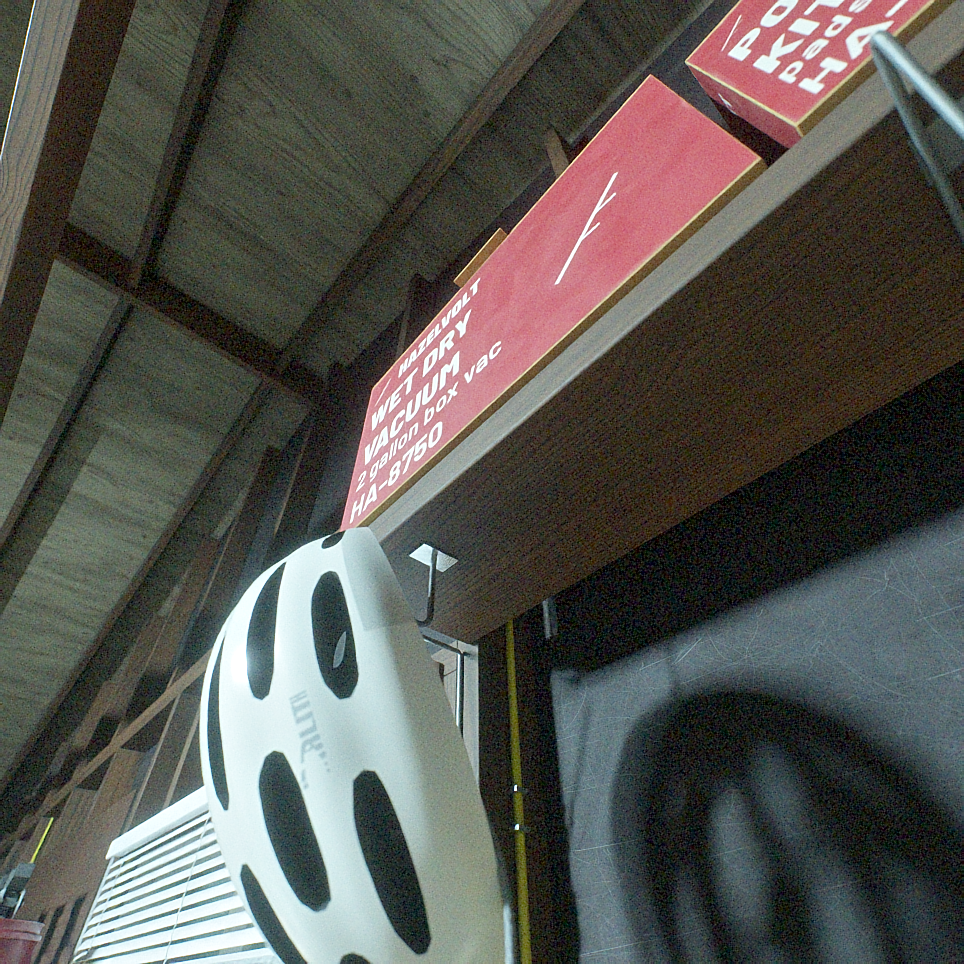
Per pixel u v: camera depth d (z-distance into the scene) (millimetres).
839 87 279
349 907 236
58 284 2199
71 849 1703
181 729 1537
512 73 1290
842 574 434
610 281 366
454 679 612
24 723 3430
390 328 2136
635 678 536
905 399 461
